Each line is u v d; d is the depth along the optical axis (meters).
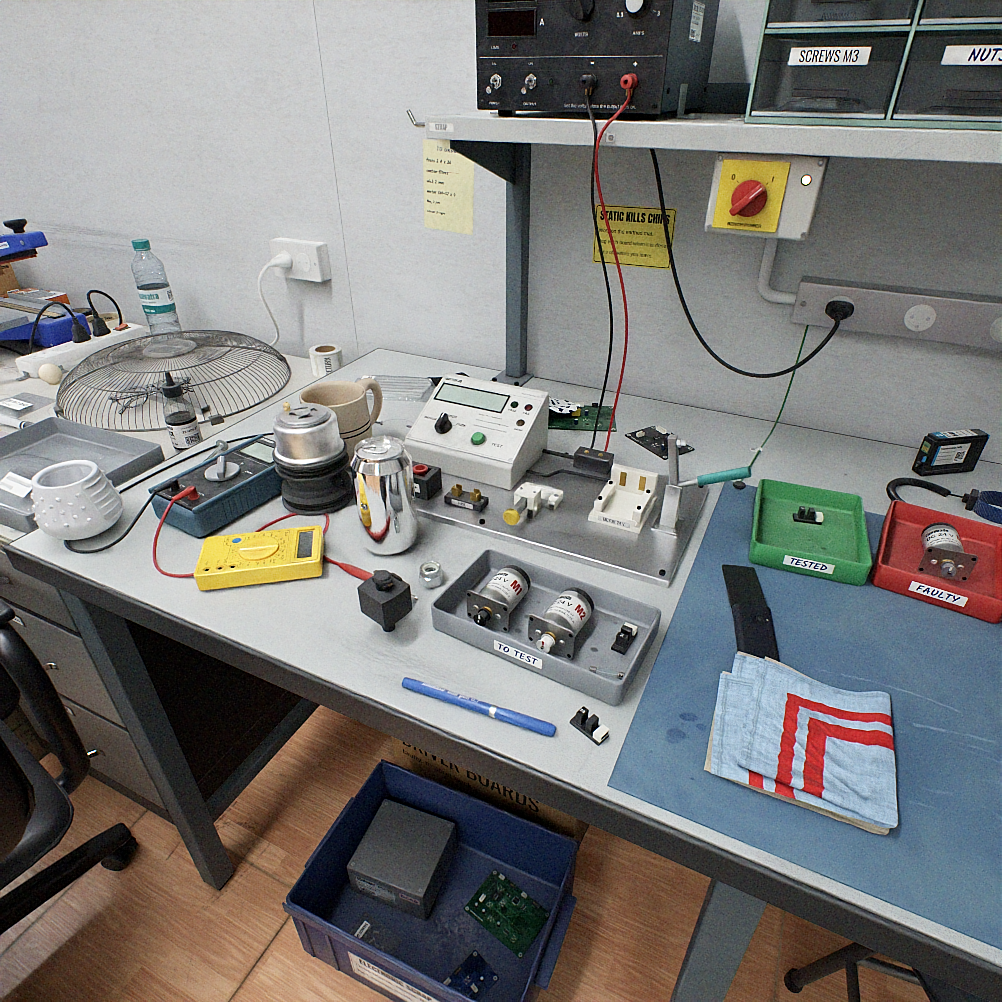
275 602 0.673
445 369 1.217
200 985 1.070
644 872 1.226
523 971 1.083
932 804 0.486
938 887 0.436
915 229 0.863
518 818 1.136
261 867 1.230
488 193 1.092
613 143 0.716
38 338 1.418
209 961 1.099
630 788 0.496
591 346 1.147
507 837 1.182
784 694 0.560
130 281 1.592
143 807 1.330
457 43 0.996
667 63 0.672
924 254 0.872
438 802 1.220
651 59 0.669
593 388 1.146
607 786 0.499
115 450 1.042
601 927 1.146
